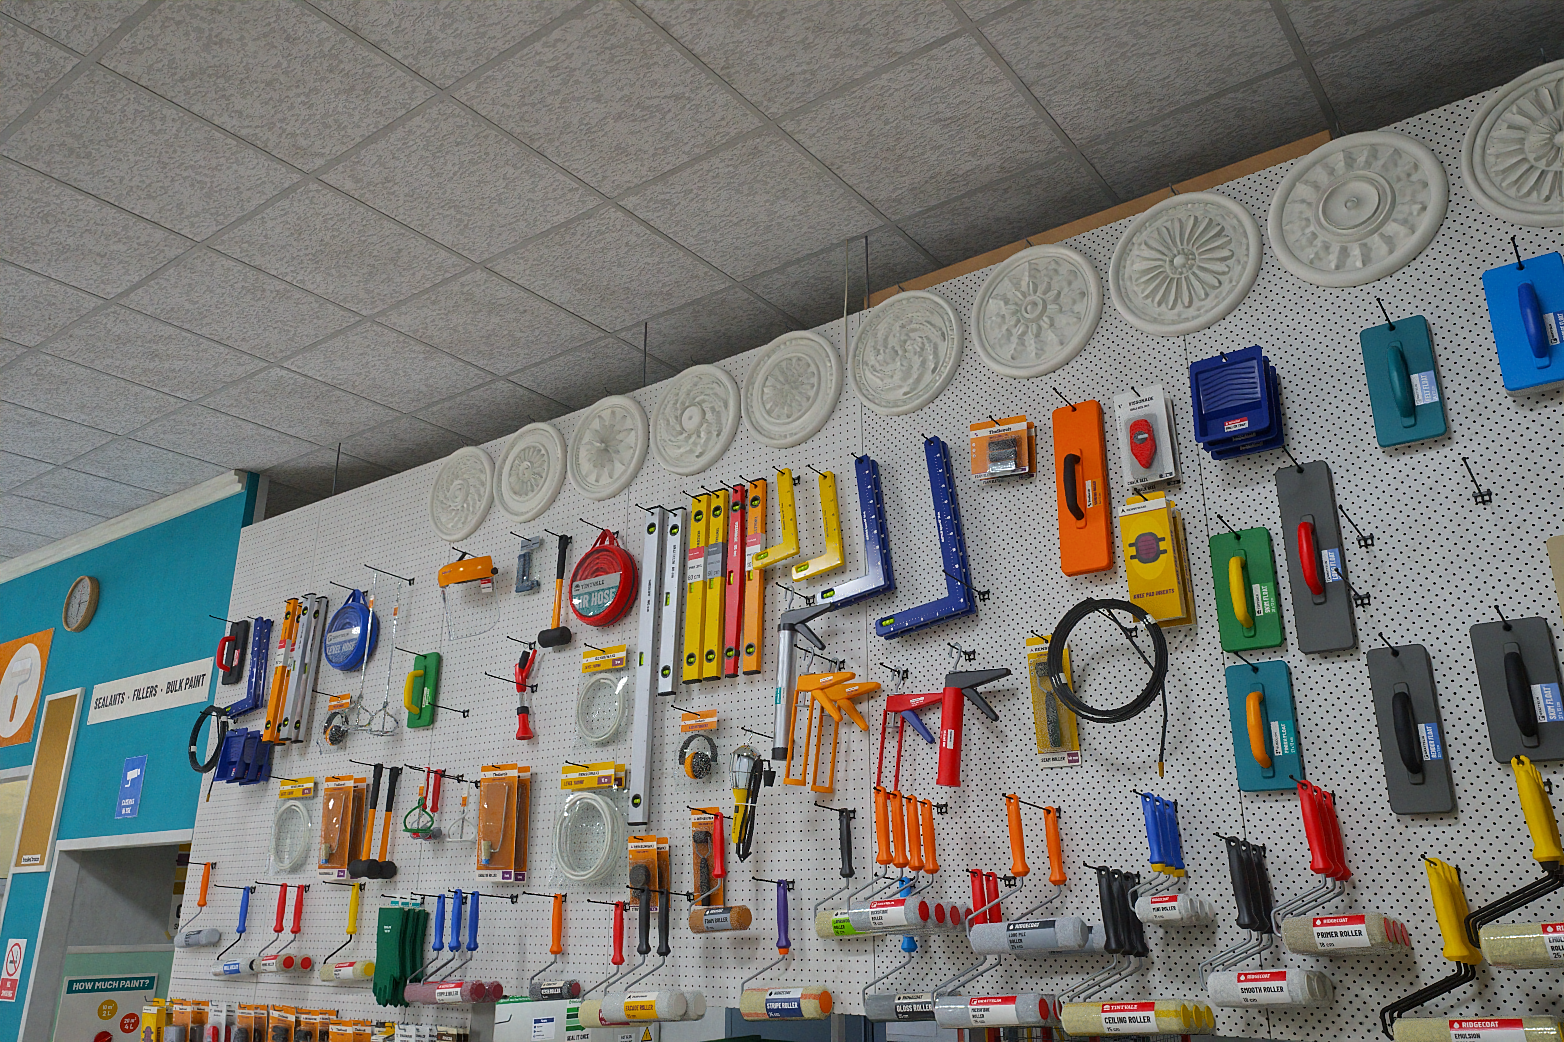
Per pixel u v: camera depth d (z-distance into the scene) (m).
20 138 3.202
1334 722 2.443
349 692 4.615
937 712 3.012
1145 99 3.047
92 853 5.860
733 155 3.268
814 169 3.329
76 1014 5.657
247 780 4.846
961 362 3.248
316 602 4.861
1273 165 2.904
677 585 3.625
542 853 3.743
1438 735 2.293
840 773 3.142
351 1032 3.915
